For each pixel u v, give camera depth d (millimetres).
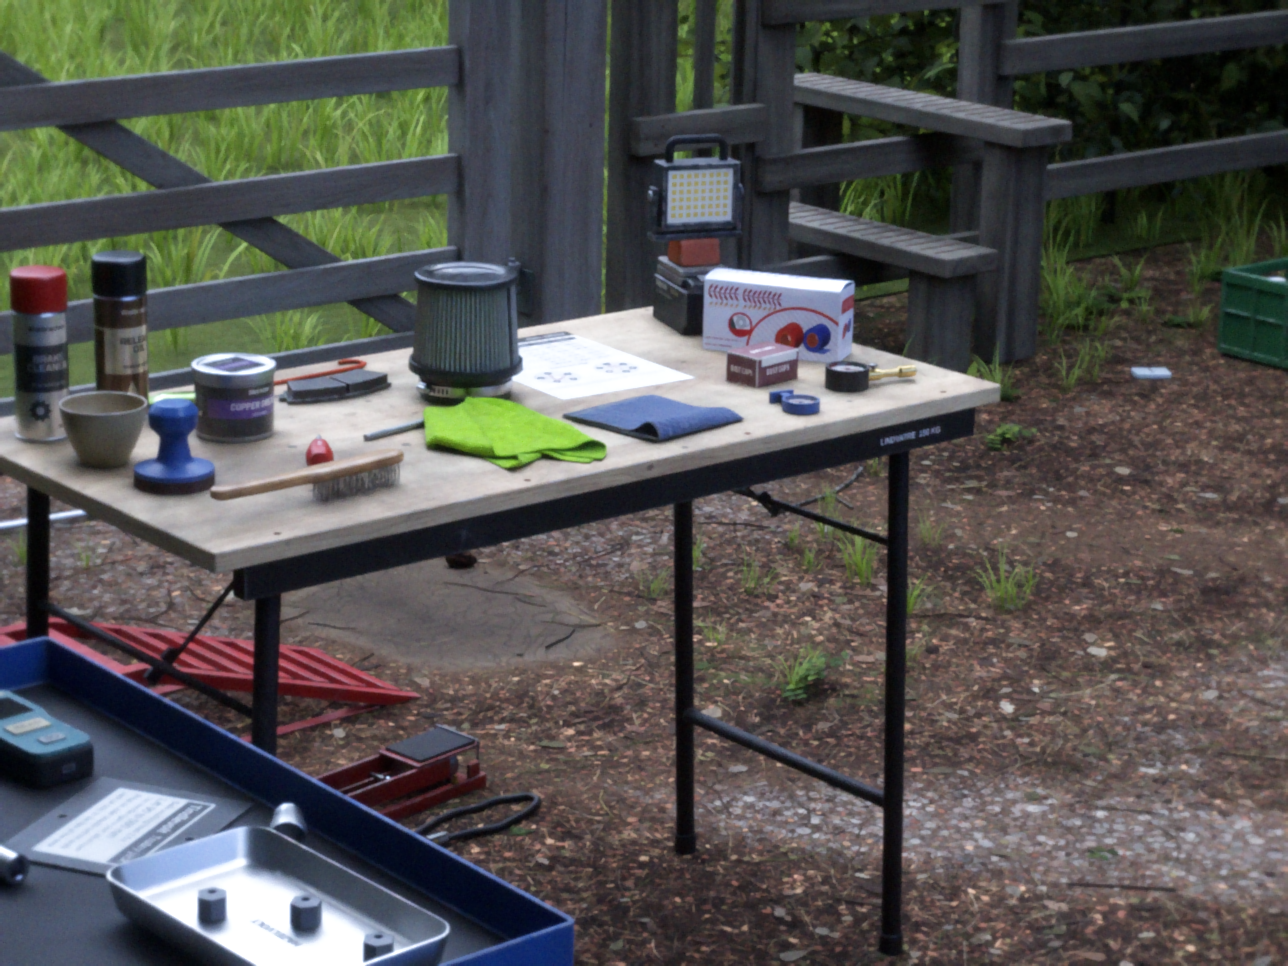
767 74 7051
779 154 7104
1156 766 4759
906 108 7344
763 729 4874
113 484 3306
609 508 3435
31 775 2303
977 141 7529
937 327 7111
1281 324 7265
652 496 3475
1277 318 7282
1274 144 8333
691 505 4219
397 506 3251
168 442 3285
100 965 2013
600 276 6788
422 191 6494
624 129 6817
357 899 2077
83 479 3322
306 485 3320
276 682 3217
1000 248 7200
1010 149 7134
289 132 9571
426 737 4610
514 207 6720
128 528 3209
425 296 3645
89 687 2481
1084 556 5813
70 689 2508
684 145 6880
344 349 6456
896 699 3949
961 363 7198
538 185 6639
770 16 6966
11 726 2346
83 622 3513
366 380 3701
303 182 6283
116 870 2083
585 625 5348
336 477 3257
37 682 2528
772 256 7202
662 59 6825
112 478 3328
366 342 6490
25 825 2238
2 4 11972
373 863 2185
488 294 3627
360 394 3695
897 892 4040
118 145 5994
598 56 6633
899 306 7857
